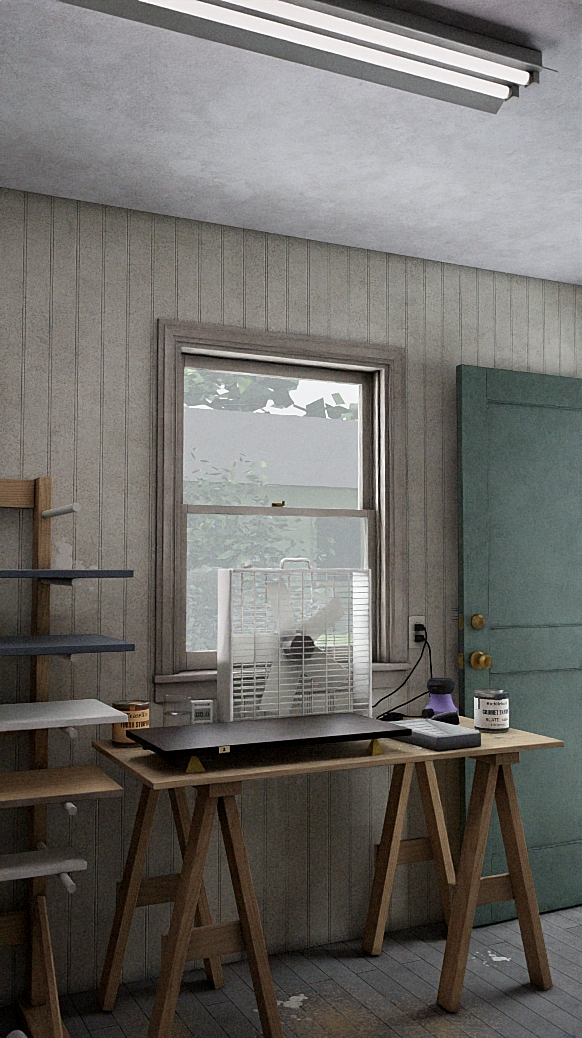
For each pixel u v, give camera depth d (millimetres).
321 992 2858
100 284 2988
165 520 3028
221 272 3171
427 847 3307
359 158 2665
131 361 3021
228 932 2509
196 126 2472
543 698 3556
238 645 3029
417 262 3519
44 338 2904
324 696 3266
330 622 3086
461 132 2505
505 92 2172
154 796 2817
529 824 3499
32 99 2330
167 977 2373
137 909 2948
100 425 2967
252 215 3099
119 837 2933
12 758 2805
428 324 3528
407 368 3478
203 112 2396
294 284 3290
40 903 2677
